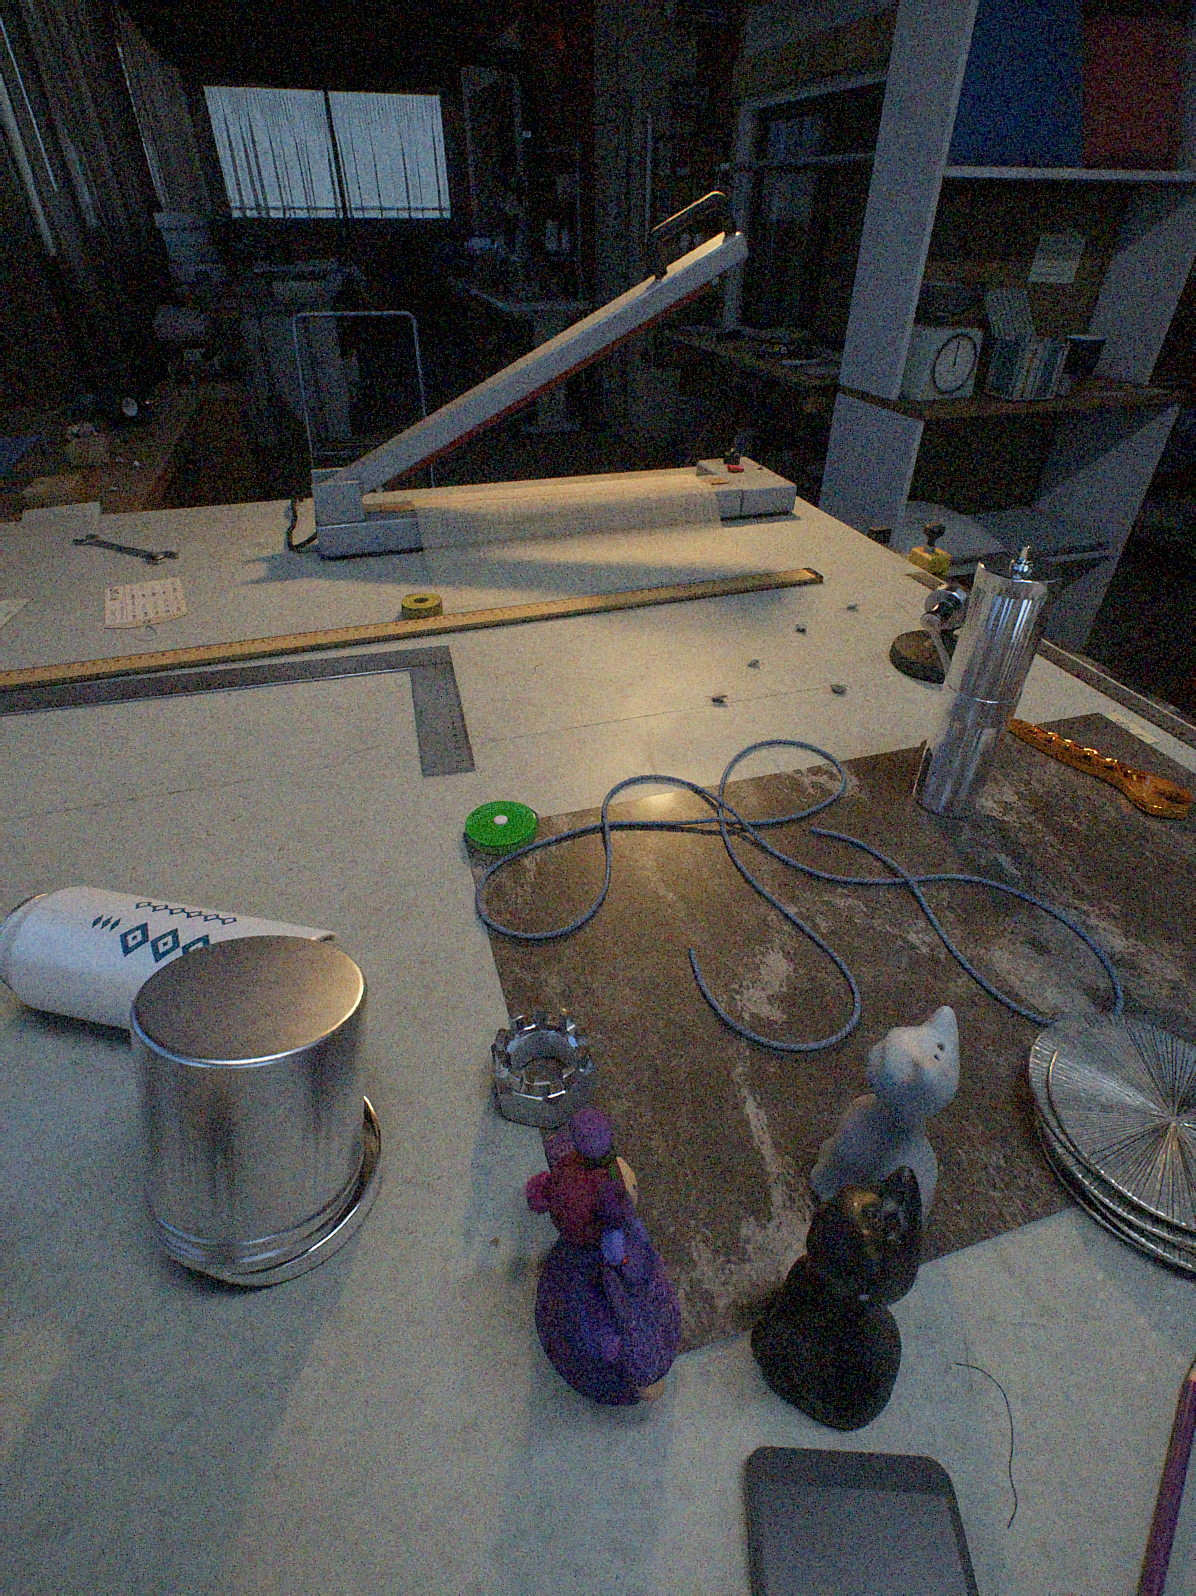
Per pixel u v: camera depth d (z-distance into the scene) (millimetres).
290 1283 319
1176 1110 356
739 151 2897
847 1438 279
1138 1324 308
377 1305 312
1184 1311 312
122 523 1086
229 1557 254
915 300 1798
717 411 3447
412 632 796
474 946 465
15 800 578
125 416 1801
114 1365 296
